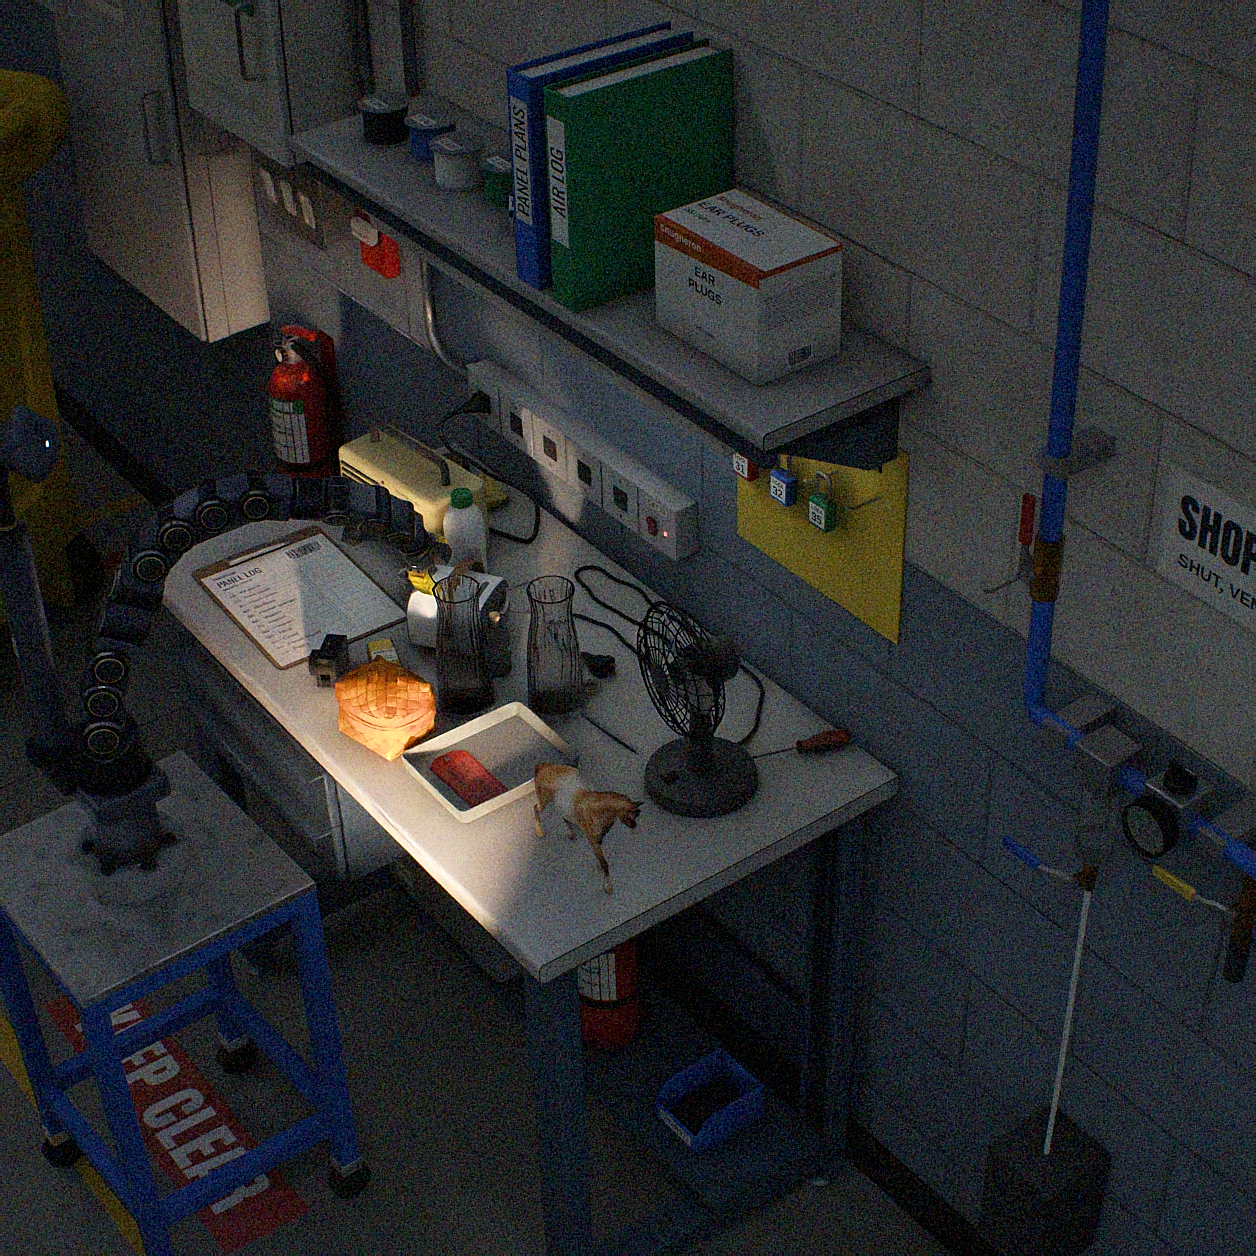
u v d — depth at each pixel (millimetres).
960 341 2600
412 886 3907
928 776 3004
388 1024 3881
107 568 5047
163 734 4553
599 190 2708
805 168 2714
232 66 3582
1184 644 2475
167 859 3127
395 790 3038
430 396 3812
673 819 2976
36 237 5272
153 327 4817
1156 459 2399
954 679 2870
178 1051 3834
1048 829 2822
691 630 2829
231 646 3313
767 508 3070
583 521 3532
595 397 3352
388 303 3810
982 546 2716
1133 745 2530
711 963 3653
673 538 3236
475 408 3535
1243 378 2242
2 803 4385
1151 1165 2905
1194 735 2518
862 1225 3493
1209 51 2102
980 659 2807
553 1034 2896
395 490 3423
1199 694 2485
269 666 3271
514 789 2998
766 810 2985
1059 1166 2948
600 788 3031
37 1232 3504
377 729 3063
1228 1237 2817
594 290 2783
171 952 3039
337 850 3315
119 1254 3469
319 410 4081
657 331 2741
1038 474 2576
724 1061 3531
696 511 3231
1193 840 2589
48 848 3218
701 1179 3400
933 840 3053
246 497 2832
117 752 2997
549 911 2838
